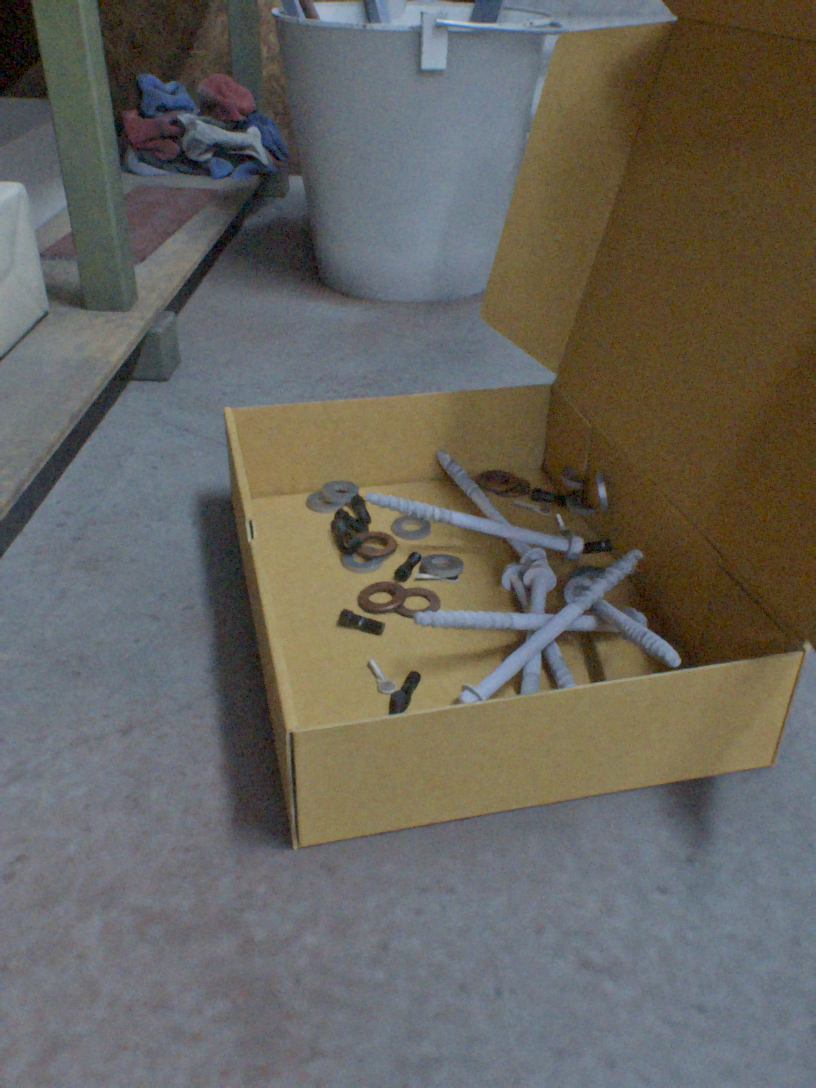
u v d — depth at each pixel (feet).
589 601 1.773
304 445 2.265
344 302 3.524
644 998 1.252
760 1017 1.235
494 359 3.082
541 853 1.442
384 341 3.202
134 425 2.641
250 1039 1.199
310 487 2.326
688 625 1.817
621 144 2.084
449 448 2.359
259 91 4.607
